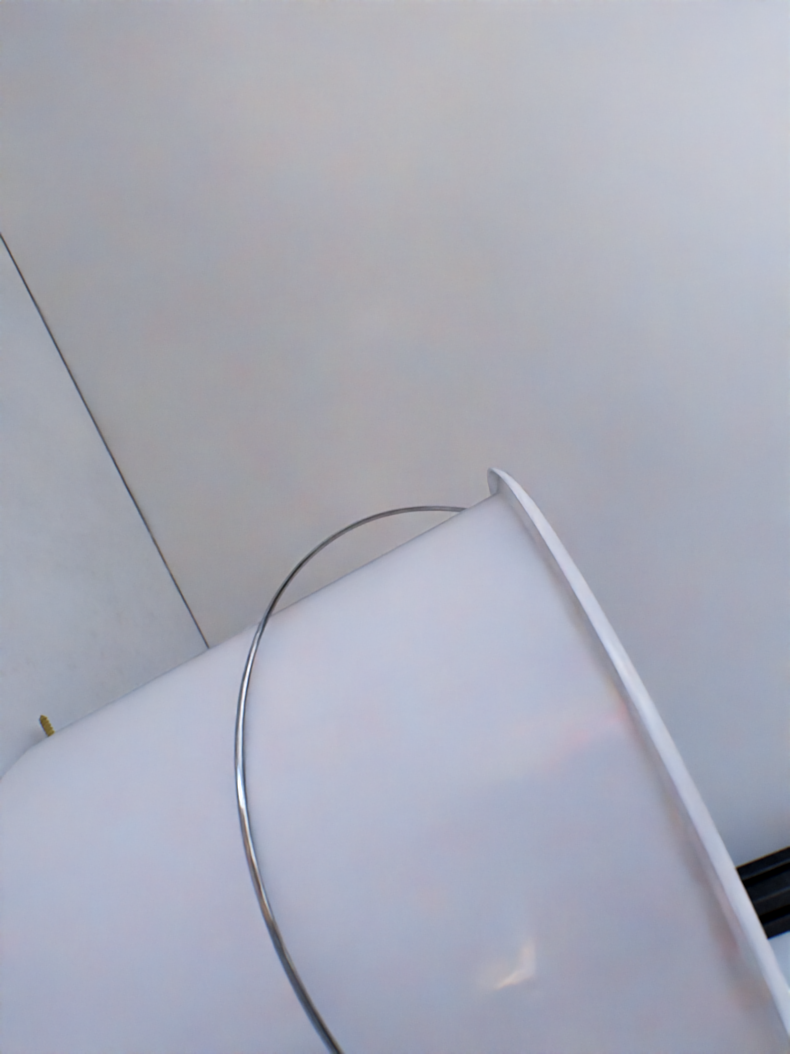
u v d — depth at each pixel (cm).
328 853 18.9
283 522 51.1
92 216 47.9
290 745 21.0
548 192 47.2
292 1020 18.2
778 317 48.3
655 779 17.0
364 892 18.3
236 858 19.8
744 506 50.5
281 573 51.8
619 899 16.7
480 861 17.7
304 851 19.2
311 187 47.4
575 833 17.2
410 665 21.0
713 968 16.3
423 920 17.7
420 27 45.7
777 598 51.5
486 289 48.3
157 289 48.6
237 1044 18.5
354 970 18.0
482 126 46.6
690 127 46.4
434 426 49.9
